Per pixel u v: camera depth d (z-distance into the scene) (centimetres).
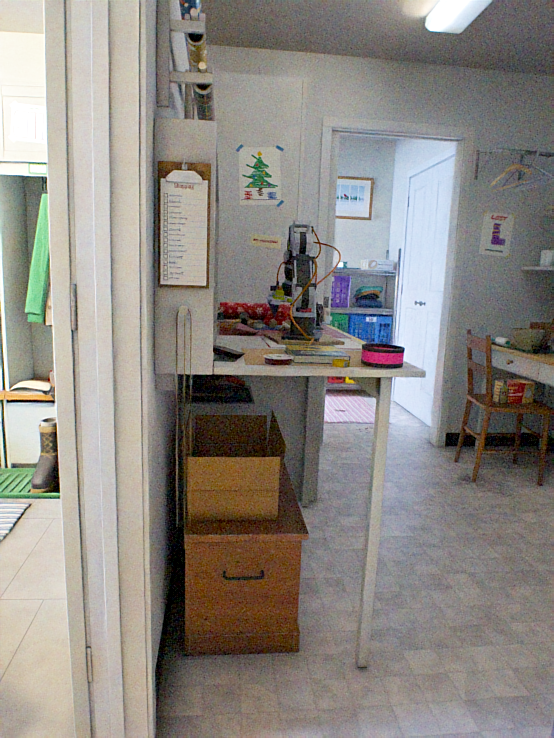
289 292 218.2
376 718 131.3
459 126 317.4
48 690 135.9
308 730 127.1
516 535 232.0
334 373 127.9
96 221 95.3
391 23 261.4
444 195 380.6
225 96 249.6
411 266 446.4
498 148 292.8
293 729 127.3
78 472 105.8
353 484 285.0
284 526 150.5
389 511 252.9
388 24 262.6
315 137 310.4
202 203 116.1
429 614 174.5
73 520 106.8
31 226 302.9
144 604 112.2
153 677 119.2
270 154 256.7
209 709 132.4
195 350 123.2
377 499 138.9
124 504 107.3
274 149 256.4
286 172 259.2
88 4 89.2
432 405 363.0
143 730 118.3
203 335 122.8
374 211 499.2
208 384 220.9
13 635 156.2
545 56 289.5
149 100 98.1
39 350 316.9
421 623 169.7
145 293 100.3
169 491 166.7
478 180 324.9
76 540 107.7
